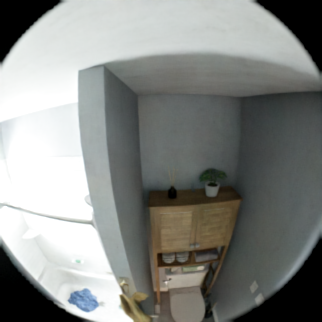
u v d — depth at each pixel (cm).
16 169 122.1
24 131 113.3
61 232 140.6
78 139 116.5
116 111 50.7
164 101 110.5
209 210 105.8
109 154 42.9
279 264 53.2
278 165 70.4
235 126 114.9
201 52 29.3
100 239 49.0
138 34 21.0
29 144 116.6
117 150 51.9
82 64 31.8
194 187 127.0
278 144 70.0
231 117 113.2
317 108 38.1
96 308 122.9
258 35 16.5
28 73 25.8
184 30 19.7
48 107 106.9
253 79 47.4
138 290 63.6
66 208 131.8
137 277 66.8
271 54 22.2
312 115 42.0
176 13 14.7
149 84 70.5
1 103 42.0
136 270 66.9
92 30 17.1
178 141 117.7
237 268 101.2
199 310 102.9
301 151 51.7
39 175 123.4
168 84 71.9
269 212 75.4
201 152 119.9
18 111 82.2
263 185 85.1
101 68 35.7
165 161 121.4
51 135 115.1
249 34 17.1
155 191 124.1
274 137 73.4
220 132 116.1
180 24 17.7
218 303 116.6
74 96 80.1
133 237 69.9
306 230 41.7
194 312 101.2
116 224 47.2
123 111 61.8
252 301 62.1
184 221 106.6
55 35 15.0
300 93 47.0
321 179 38.0
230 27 16.5
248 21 13.4
